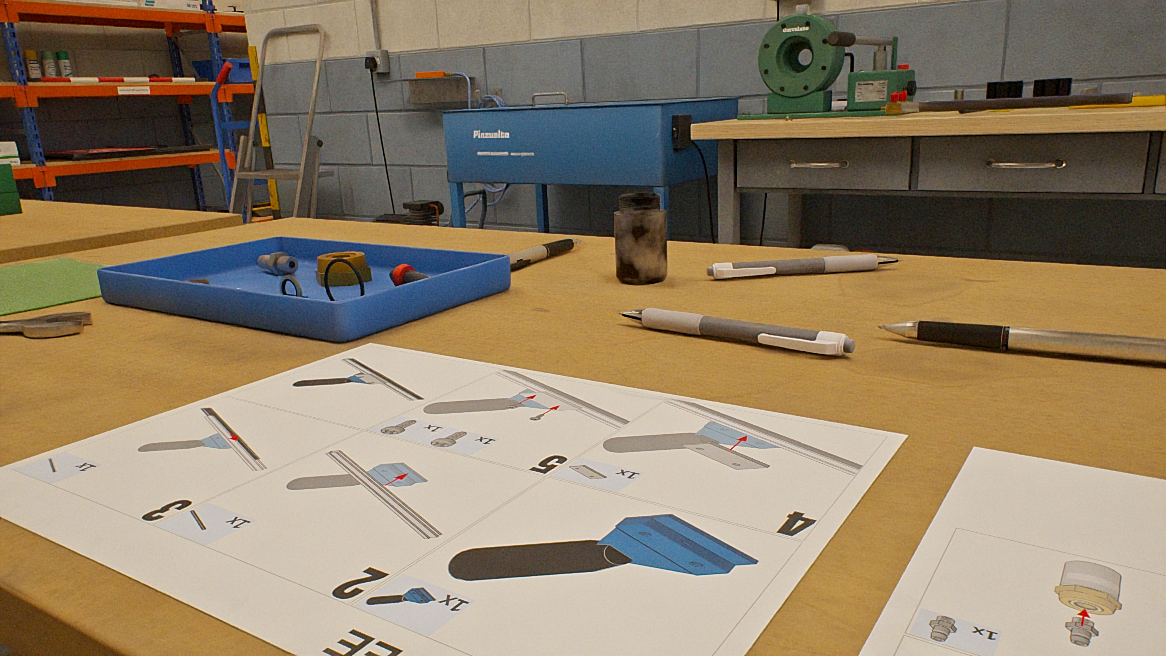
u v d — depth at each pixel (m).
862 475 0.298
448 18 3.313
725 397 0.380
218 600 0.240
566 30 3.037
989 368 0.403
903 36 2.437
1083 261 2.329
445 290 0.555
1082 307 0.499
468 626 0.223
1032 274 0.587
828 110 2.213
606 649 0.211
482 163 2.682
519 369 0.431
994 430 0.332
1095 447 0.314
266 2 3.854
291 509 0.292
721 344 0.459
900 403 0.364
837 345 0.423
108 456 0.345
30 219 1.164
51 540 0.280
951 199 2.471
